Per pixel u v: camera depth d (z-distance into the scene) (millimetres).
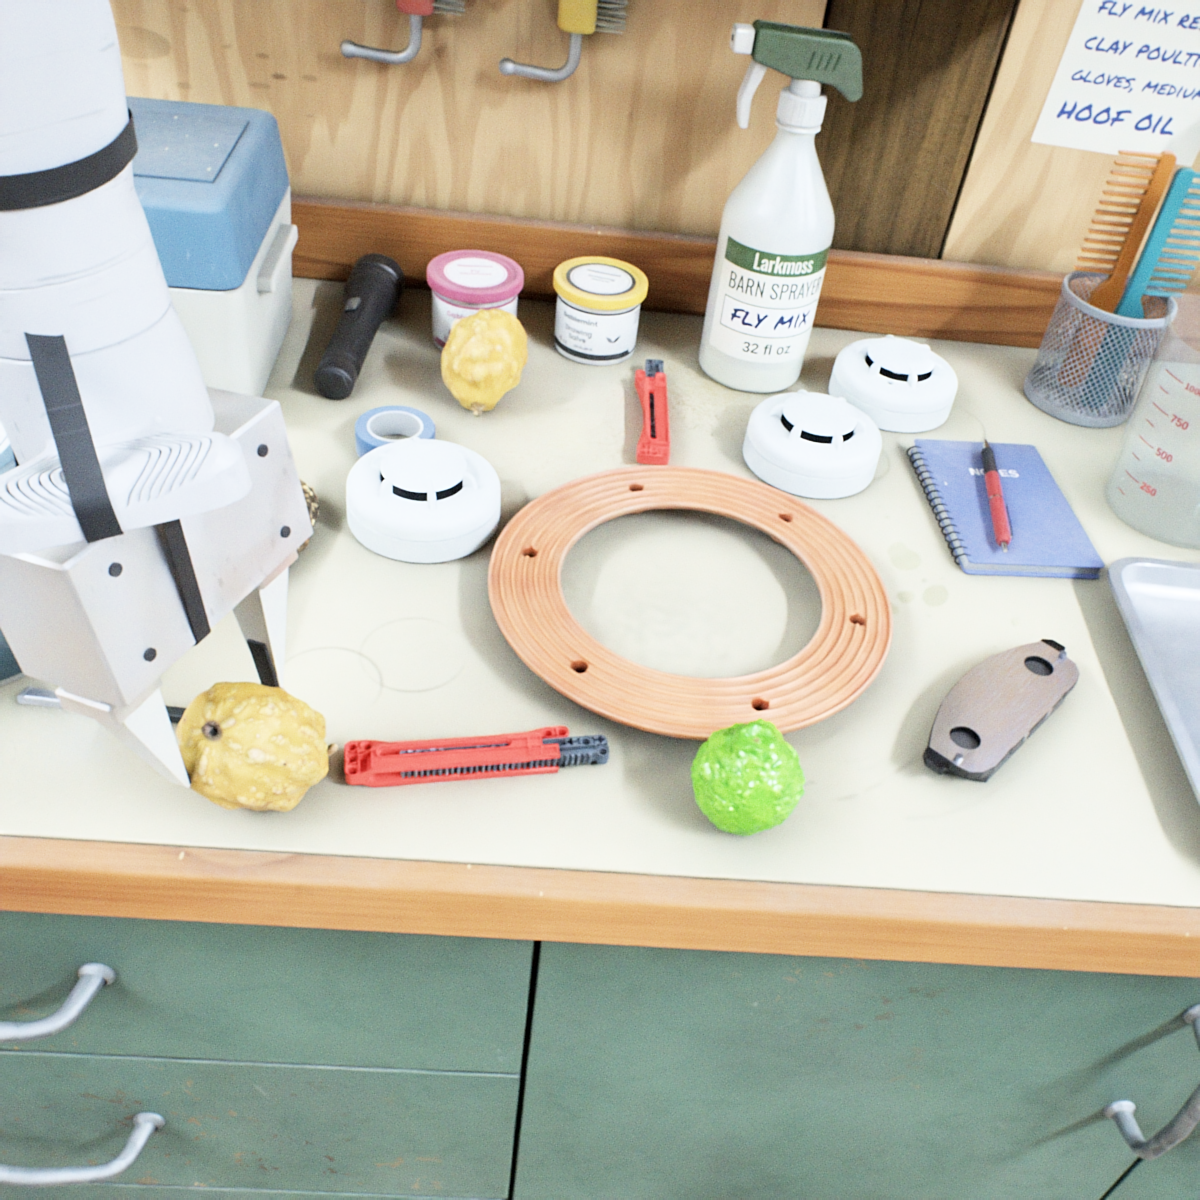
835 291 1024
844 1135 816
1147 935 596
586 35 901
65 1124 799
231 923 639
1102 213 906
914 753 670
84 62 358
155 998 690
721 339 929
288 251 844
